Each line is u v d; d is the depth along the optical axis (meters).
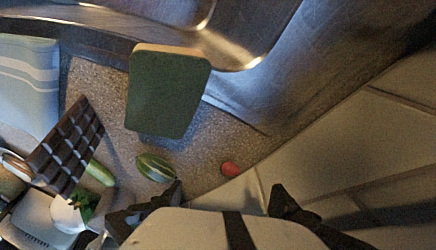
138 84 0.126
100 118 0.217
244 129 0.117
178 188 0.119
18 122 0.321
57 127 0.158
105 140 0.240
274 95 0.079
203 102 0.132
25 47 0.183
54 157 0.148
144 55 0.108
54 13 0.189
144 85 0.124
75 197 0.322
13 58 0.213
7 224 0.602
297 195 0.053
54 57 0.174
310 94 0.054
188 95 0.108
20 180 0.642
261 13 0.071
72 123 0.178
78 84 0.200
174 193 0.110
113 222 0.099
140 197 0.302
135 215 0.105
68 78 0.201
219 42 0.139
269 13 0.061
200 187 0.199
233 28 0.117
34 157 0.129
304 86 0.056
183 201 0.242
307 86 0.054
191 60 0.091
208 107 0.132
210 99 0.123
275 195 0.051
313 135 0.056
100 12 0.228
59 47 0.174
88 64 0.175
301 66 0.052
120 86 0.173
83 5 0.272
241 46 0.102
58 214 0.322
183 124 0.126
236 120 0.119
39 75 0.191
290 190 0.061
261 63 0.077
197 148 0.166
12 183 0.610
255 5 0.077
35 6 0.240
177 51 0.101
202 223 0.055
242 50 0.099
